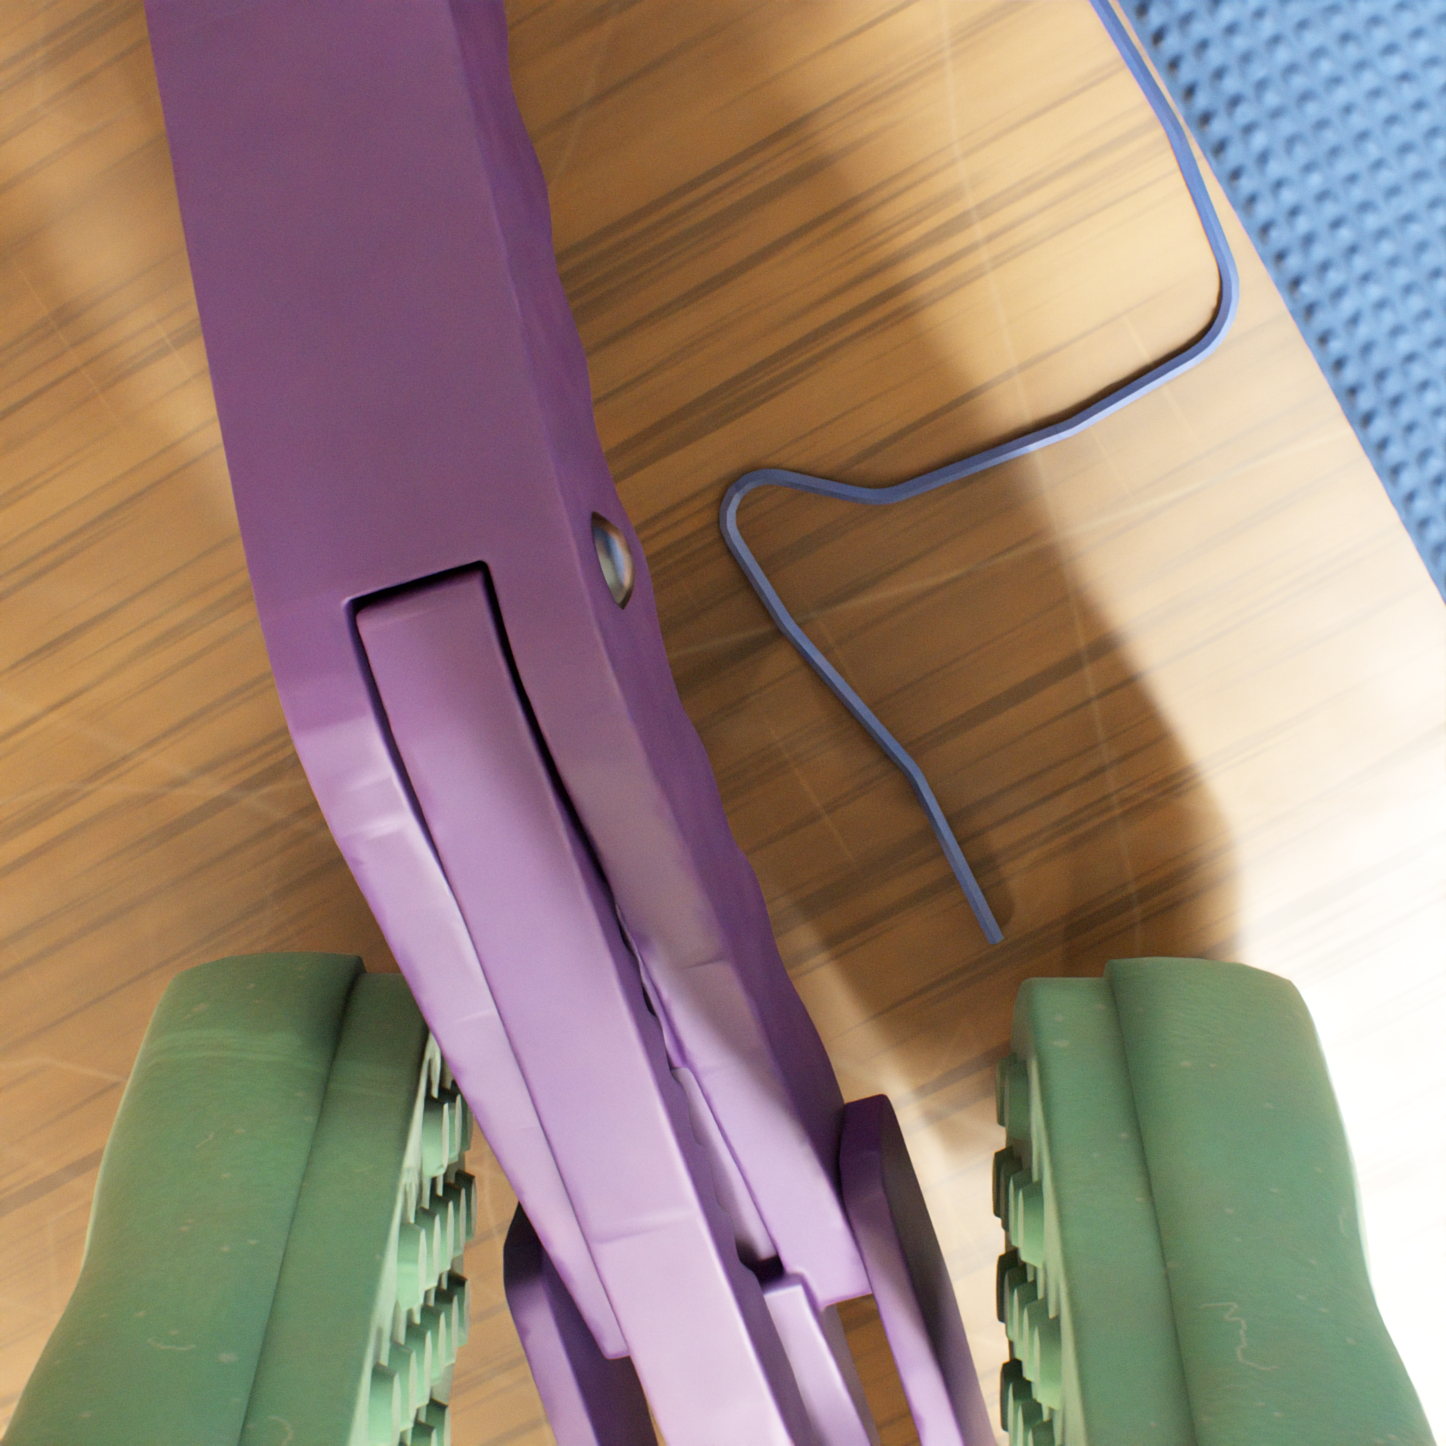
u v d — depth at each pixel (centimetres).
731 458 12.7
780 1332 12.1
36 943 13.5
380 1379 10.0
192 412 12.8
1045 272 12.4
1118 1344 9.9
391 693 10.5
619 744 10.6
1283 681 12.8
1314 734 12.8
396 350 10.7
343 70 11.0
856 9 12.1
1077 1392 9.8
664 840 10.8
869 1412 12.6
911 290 12.4
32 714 13.2
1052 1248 10.7
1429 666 12.7
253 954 12.4
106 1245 10.6
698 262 12.4
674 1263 11.1
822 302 12.4
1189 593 12.7
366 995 12.0
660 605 12.9
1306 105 12.0
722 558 12.8
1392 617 12.7
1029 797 13.0
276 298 10.9
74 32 12.3
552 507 10.5
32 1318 14.1
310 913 13.4
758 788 13.1
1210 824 13.0
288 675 10.6
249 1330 9.9
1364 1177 13.4
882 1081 13.4
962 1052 13.4
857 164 12.3
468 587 10.5
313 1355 9.9
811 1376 12.2
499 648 10.5
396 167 10.9
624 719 10.5
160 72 11.2
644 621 11.3
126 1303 10.1
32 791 13.3
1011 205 12.3
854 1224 11.7
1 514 12.9
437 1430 11.5
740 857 11.8
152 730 13.2
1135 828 13.0
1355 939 13.1
